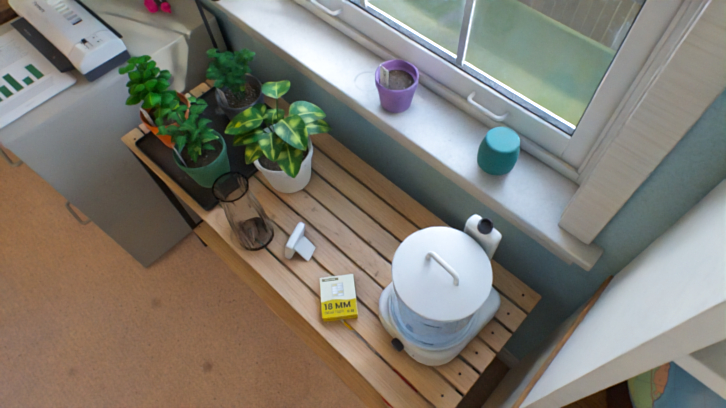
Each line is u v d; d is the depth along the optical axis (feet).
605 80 2.312
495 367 4.935
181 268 5.558
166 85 3.347
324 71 3.378
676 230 1.917
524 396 2.349
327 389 4.860
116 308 5.335
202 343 5.120
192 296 5.385
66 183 4.099
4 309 5.360
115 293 5.423
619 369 1.346
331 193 3.646
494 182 2.886
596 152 2.606
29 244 5.756
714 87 1.621
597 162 2.276
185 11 4.233
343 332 3.113
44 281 5.515
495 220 3.277
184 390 4.887
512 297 3.208
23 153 3.668
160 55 4.035
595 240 2.669
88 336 5.187
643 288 1.665
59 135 3.794
